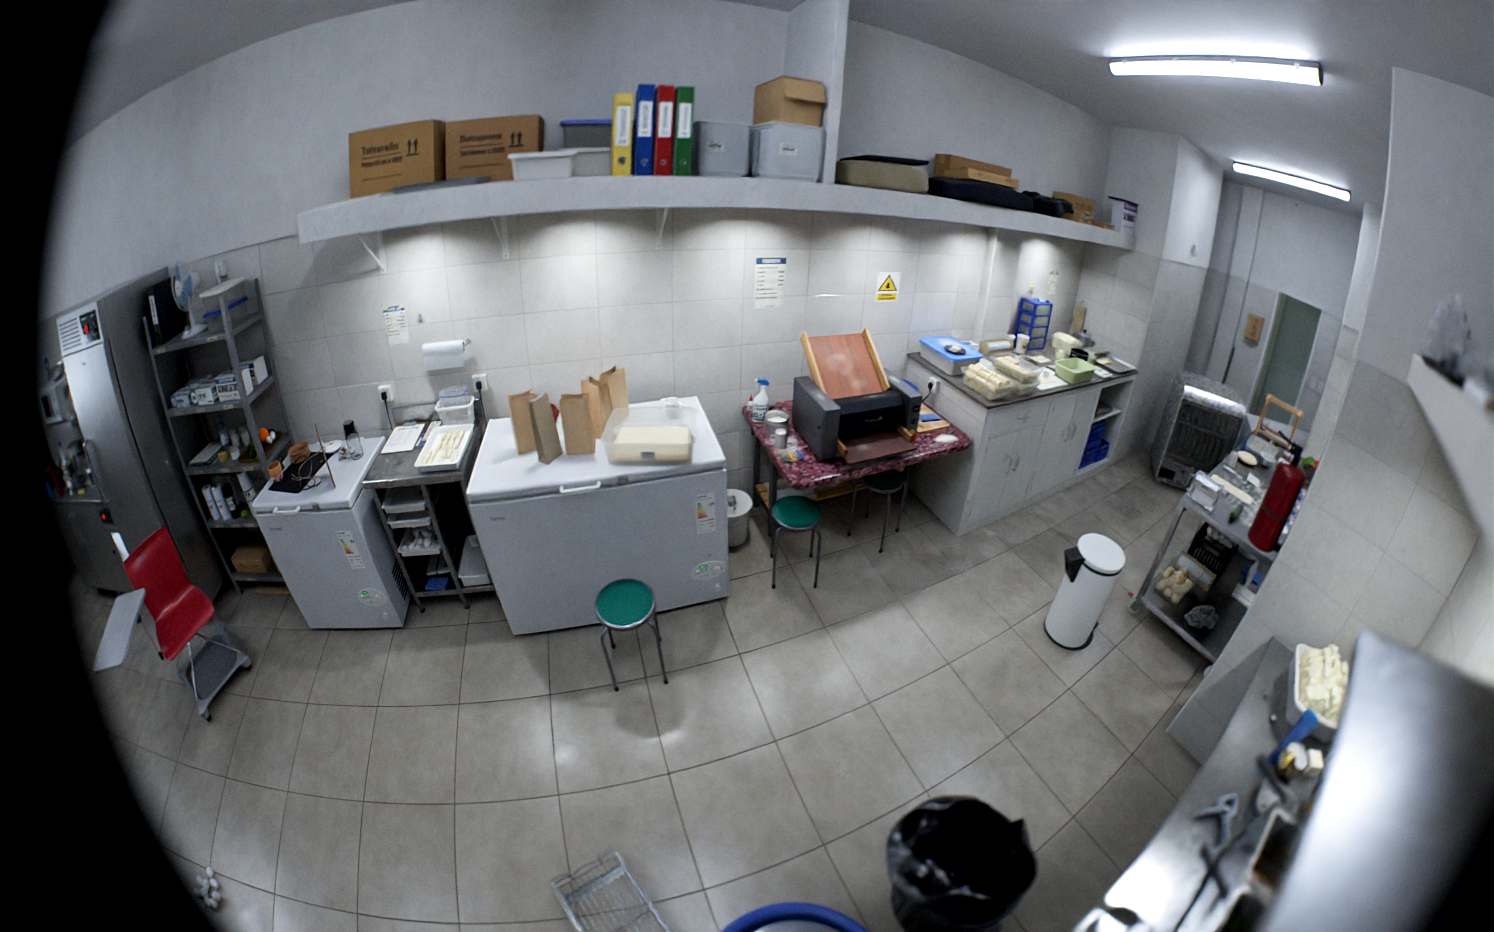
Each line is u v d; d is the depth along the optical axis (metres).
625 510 2.122
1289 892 0.157
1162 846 0.723
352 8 1.221
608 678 1.993
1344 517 1.071
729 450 3.247
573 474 1.995
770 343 3.122
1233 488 2.331
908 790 1.657
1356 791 0.195
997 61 2.813
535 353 2.433
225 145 1.015
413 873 0.807
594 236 2.395
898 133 2.870
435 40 1.599
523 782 1.384
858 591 2.777
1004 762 1.757
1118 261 4.018
